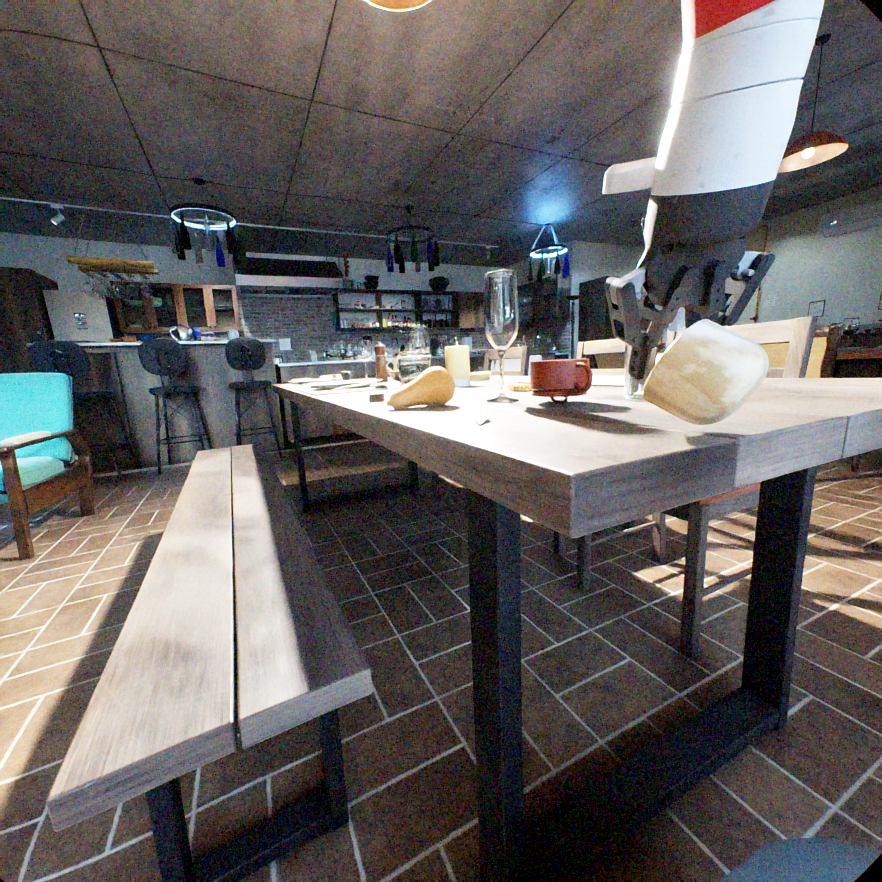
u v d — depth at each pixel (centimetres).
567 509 25.4
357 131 333.1
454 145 362.4
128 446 361.3
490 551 48.2
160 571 79.2
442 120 324.8
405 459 353.3
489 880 61.0
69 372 304.9
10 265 530.9
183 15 223.6
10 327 479.6
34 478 208.2
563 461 27.9
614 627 121.6
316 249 649.6
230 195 438.3
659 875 65.0
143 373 371.0
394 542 188.6
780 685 85.7
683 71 26.6
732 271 34.3
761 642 87.6
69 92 278.3
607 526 26.7
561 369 57.9
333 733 69.6
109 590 159.1
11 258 530.4
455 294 786.2
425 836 71.1
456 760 83.7
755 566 86.4
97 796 39.4
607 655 110.5
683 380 31.2
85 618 141.6
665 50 269.4
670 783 72.8
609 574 151.0
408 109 308.8
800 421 37.5
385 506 237.8
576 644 115.3
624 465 26.6
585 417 46.9
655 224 30.9
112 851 72.2
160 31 233.0
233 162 371.6
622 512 27.2
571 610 130.8
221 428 401.6
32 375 240.8
